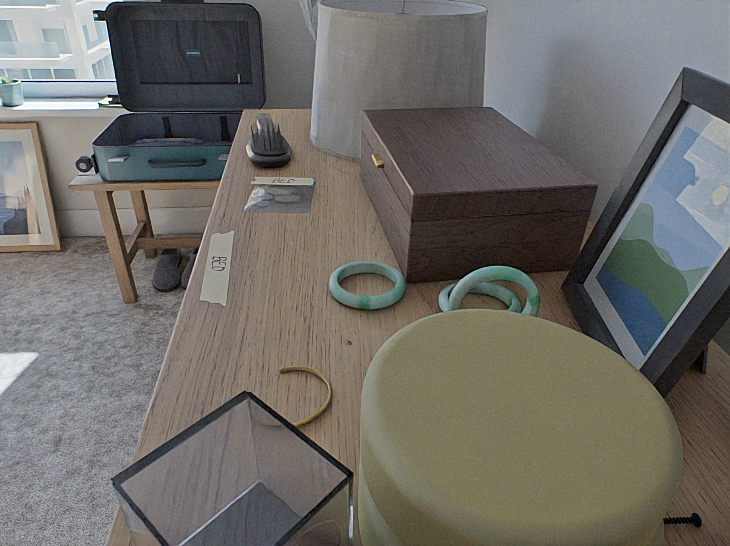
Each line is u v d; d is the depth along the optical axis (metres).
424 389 0.269
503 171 0.510
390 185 0.545
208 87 1.941
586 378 0.280
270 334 0.440
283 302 0.479
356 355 0.421
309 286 0.502
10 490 1.225
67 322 1.754
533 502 0.217
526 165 0.525
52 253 2.124
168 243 1.926
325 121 0.798
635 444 0.244
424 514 0.221
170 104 1.948
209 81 1.930
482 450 0.238
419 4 0.894
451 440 0.242
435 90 0.730
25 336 1.688
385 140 0.579
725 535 0.300
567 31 0.769
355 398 0.381
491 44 1.081
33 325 1.736
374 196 0.637
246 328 0.446
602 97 0.685
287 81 2.021
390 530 0.252
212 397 0.378
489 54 1.095
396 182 0.517
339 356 0.419
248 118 0.956
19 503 1.198
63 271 2.015
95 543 1.124
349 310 0.471
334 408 0.373
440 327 0.313
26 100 2.024
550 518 0.211
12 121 1.985
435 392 0.268
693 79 0.380
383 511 0.250
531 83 0.898
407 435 0.244
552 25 0.814
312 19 1.090
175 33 1.858
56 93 2.063
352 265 0.514
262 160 0.742
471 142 0.581
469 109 0.695
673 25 0.549
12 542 1.122
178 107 1.954
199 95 1.948
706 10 0.503
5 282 1.942
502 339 0.306
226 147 1.592
